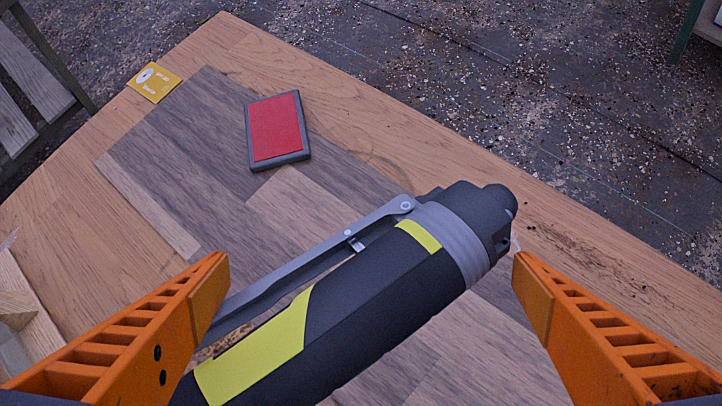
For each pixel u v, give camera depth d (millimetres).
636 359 88
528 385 421
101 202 594
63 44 2341
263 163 572
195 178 588
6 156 1638
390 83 1860
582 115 1679
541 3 2011
